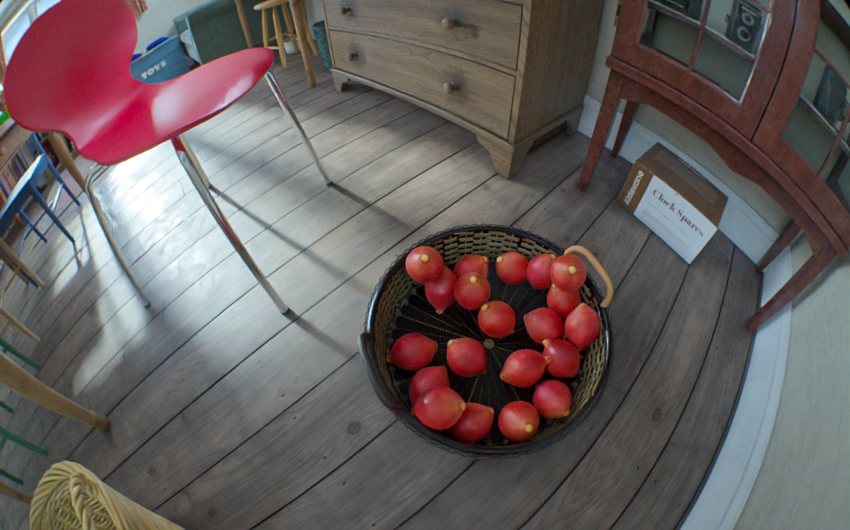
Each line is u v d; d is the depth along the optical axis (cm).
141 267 80.7
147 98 52.5
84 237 94.2
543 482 48.4
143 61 172.8
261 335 67.2
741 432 40.7
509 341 64.6
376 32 90.3
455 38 71.7
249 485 48.4
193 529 40.7
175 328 68.2
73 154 162.0
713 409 50.0
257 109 132.4
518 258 66.3
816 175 25.7
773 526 14.2
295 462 51.9
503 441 52.9
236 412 57.1
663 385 55.7
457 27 68.6
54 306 72.6
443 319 67.7
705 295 67.0
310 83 136.9
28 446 30.5
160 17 173.5
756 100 31.6
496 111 79.6
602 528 41.1
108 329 67.6
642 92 55.9
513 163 88.3
